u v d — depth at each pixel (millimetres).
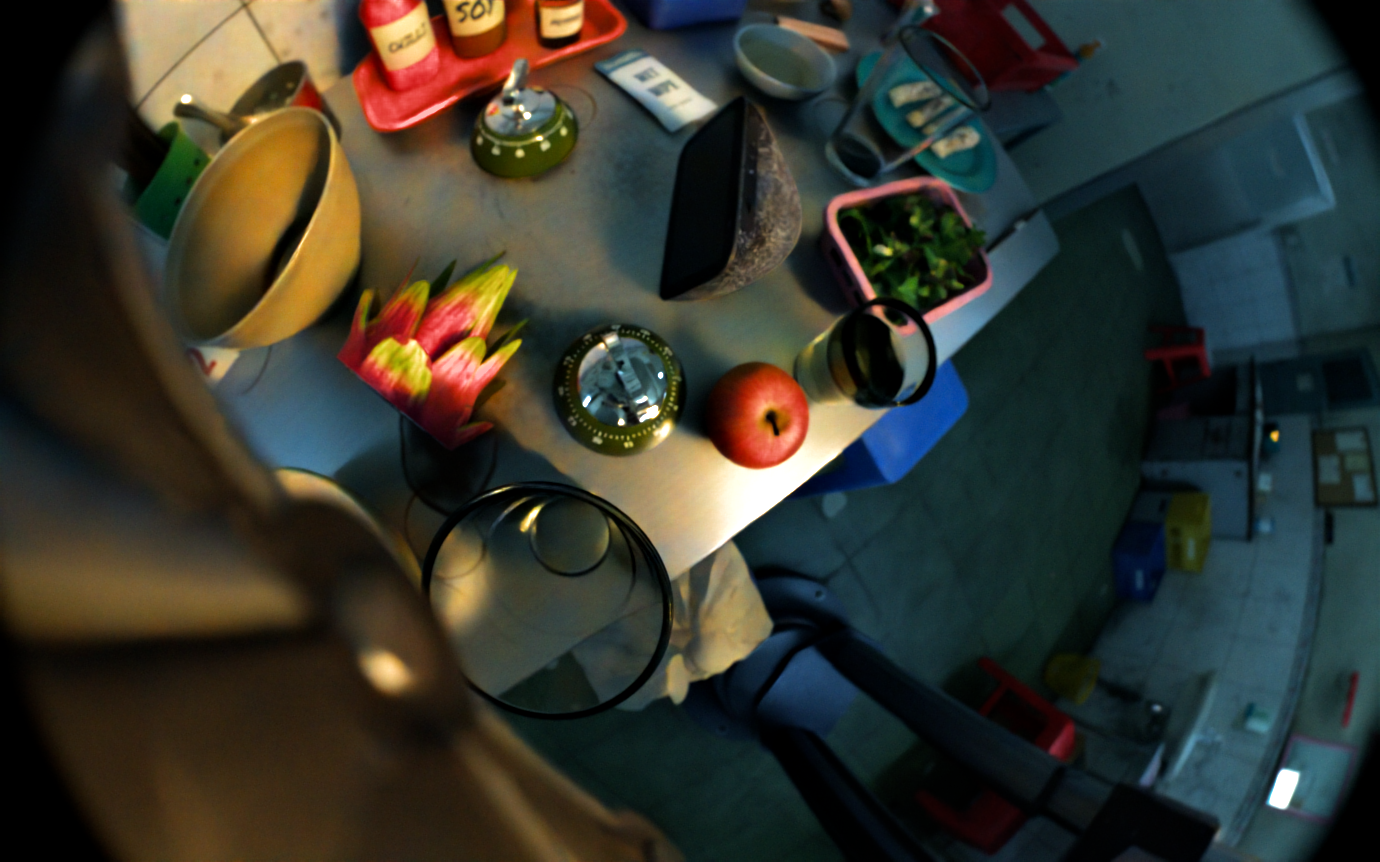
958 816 914
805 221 326
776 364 312
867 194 292
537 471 266
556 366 273
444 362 186
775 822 971
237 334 131
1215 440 1144
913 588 1109
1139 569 1316
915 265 304
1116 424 1510
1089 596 1409
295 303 159
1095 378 1457
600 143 286
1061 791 286
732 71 320
